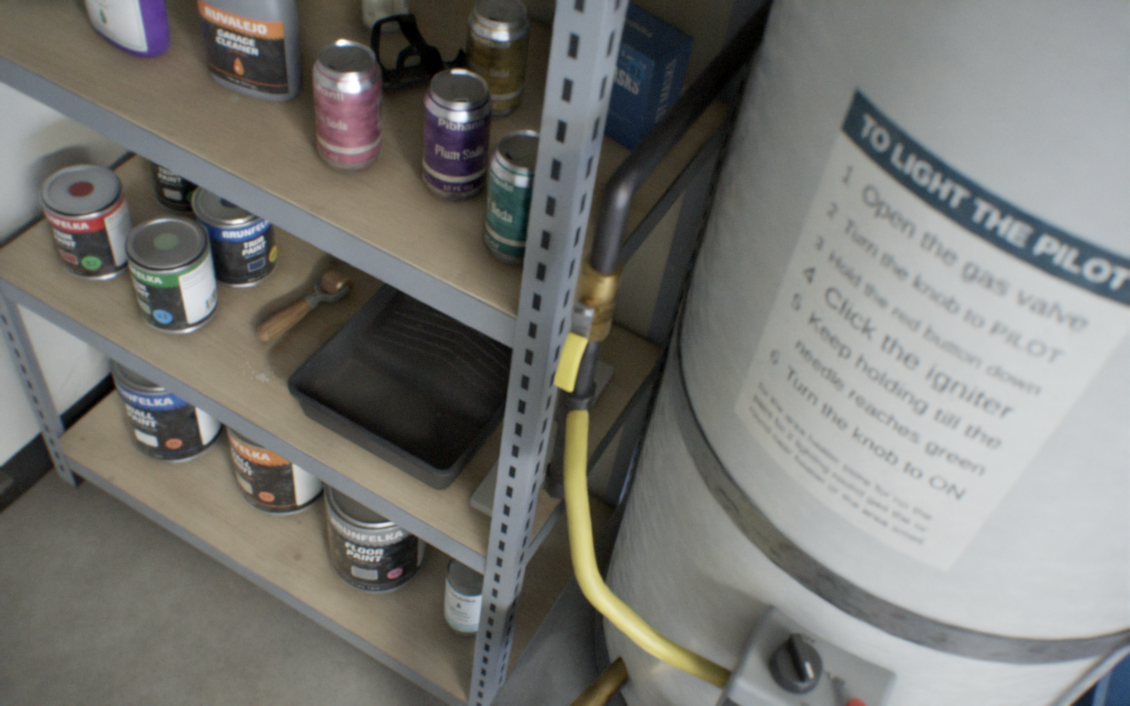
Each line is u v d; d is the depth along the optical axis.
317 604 1.751
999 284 0.612
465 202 1.122
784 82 0.713
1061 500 0.701
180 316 1.496
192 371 1.480
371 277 1.634
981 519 0.735
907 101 0.602
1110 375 0.618
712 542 0.957
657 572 1.085
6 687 1.705
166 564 1.873
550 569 1.844
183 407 1.793
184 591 1.845
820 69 0.664
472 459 1.443
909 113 0.604
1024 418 0.661
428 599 1.781
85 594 1.820
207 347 1.510
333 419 1.409
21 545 1.863
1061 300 0.597
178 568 1.871
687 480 0.972
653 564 1.092
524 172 0.982
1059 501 0.702
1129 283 0.573
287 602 1.785
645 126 1.185
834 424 0.760
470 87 1.051
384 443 1.369
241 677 1.762
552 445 1.453
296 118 1.175
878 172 0.638
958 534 0.754
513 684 1.324
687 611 1.044
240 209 1.522
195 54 1.226
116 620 1.798
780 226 0.741
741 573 0.937
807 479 0.810
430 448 1.443
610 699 1.221
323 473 1.427
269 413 1.451
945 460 0.714
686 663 0.947
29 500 1.920
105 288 1.556
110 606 1.812
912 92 0.597
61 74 1.175
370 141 1.101
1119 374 0.615
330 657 1.802
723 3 1.226
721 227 0.853
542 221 0.922
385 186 1.122
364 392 1.489
